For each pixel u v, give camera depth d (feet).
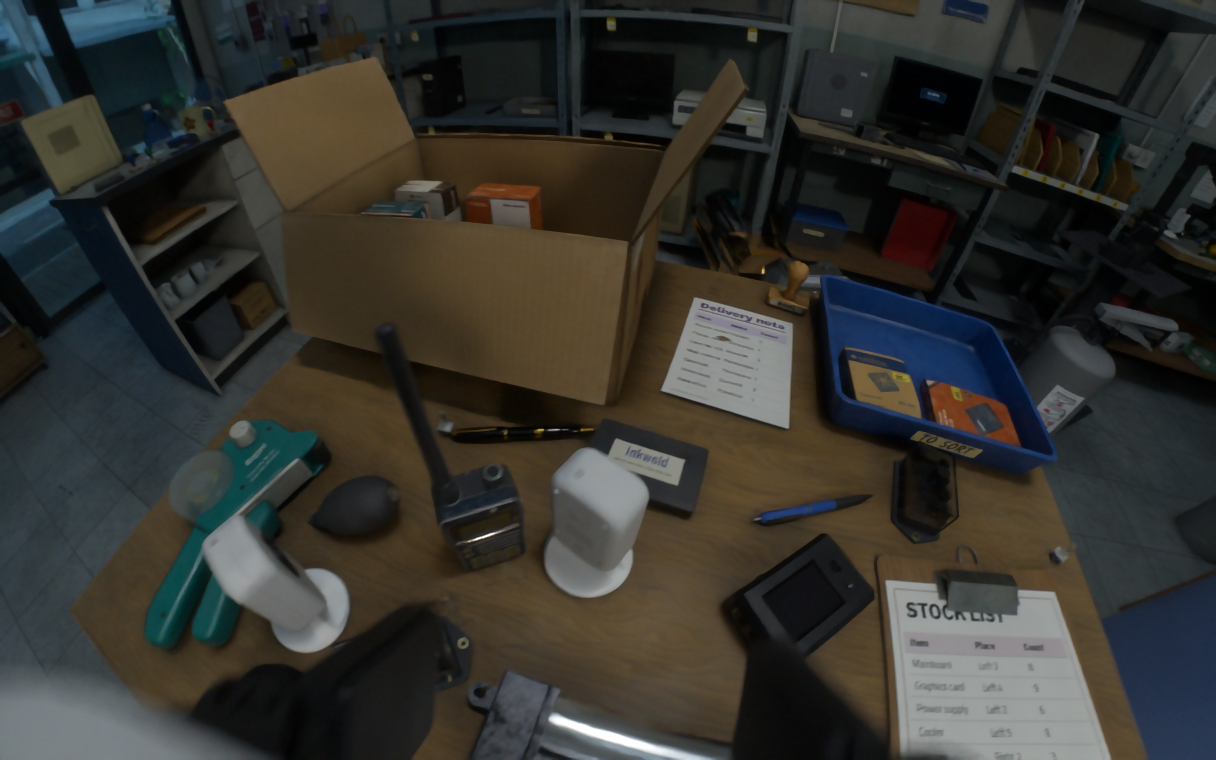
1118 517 2.823
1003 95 4.142
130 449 4.308
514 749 0.685
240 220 4.869
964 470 1.196
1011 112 3.861
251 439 1.276
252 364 5.429
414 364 1.736
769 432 1.409
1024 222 5.035
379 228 1.306
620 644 0.954
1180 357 3.558
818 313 1.856
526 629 0.994
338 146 1.658
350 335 1.517
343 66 1.641
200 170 4.500
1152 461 3.197
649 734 0.700
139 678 0.804
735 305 1.951
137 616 0.933
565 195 2.075
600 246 1.110
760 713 0.198
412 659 0.223
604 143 1.847
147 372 5.407
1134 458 3.289
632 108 6.307
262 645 0.928
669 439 1.354
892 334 1.744
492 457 1.396
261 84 5.061
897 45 4.484
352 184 1.754
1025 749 0.564
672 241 6.712
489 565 1.127
